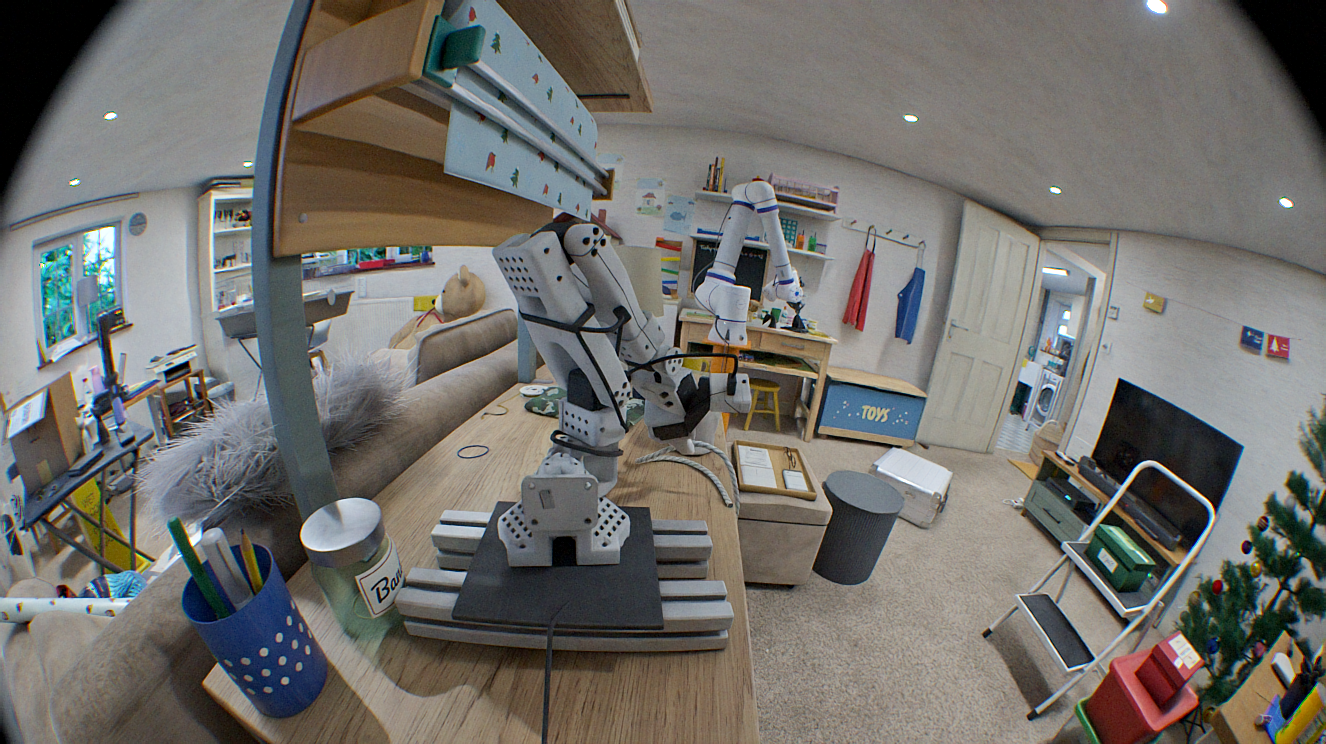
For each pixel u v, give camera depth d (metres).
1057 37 0.389
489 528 0.334
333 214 0.233
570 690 0.256
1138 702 0.478
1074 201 1.424
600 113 2.103
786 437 2.793
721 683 0.276
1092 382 1.842
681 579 0.376
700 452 0.608
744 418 3.038
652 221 2.647
